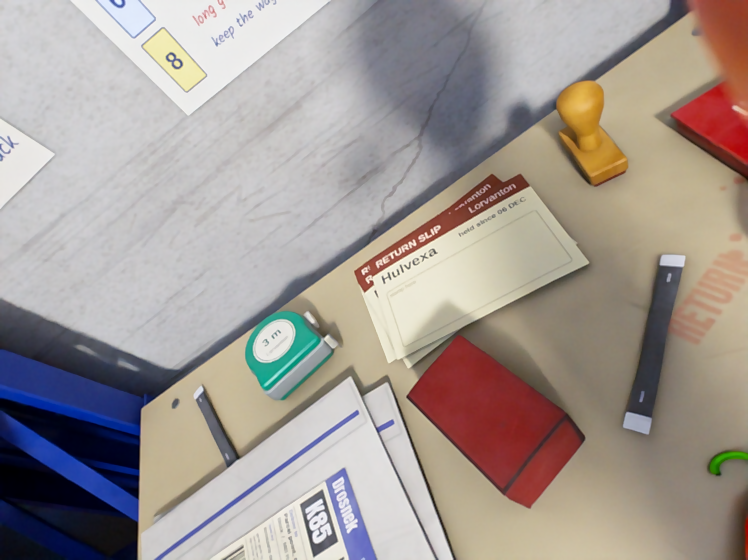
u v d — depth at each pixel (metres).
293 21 0.363
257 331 0.392
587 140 0.325
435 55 0.420
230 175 0.435
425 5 0.388
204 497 0.355
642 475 0.235
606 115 0.360
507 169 0.385
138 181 0.411
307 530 0.295
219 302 0.538
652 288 0.278
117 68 0.348
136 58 0.346
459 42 0.419
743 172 0.280
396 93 0.433
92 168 0.391
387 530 0.271
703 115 0.300
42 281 0.447
